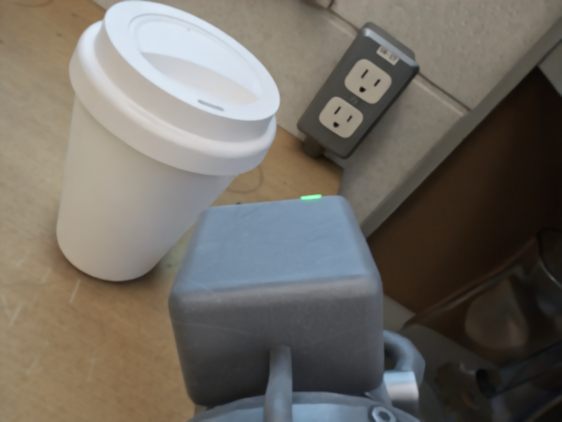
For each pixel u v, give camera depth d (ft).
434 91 1.413
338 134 1.390
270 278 0.227
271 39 1.437
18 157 0.918
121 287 0.841
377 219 1.587
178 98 0.553
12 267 0.761
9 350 0.676
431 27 1.322
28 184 0.887
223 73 0.667
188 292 0.224
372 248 1.721
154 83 0.548
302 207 0.305
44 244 0.819
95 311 0.785
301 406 0.190
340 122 1.369
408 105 1.452
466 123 1.371
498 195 1.506
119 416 0.693
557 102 1.321
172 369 0.786
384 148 1.544
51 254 0.813
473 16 1.285
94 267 0.785
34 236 0.820
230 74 0.676
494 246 1.607
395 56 1.243
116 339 0.771
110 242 0.731
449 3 1.281
